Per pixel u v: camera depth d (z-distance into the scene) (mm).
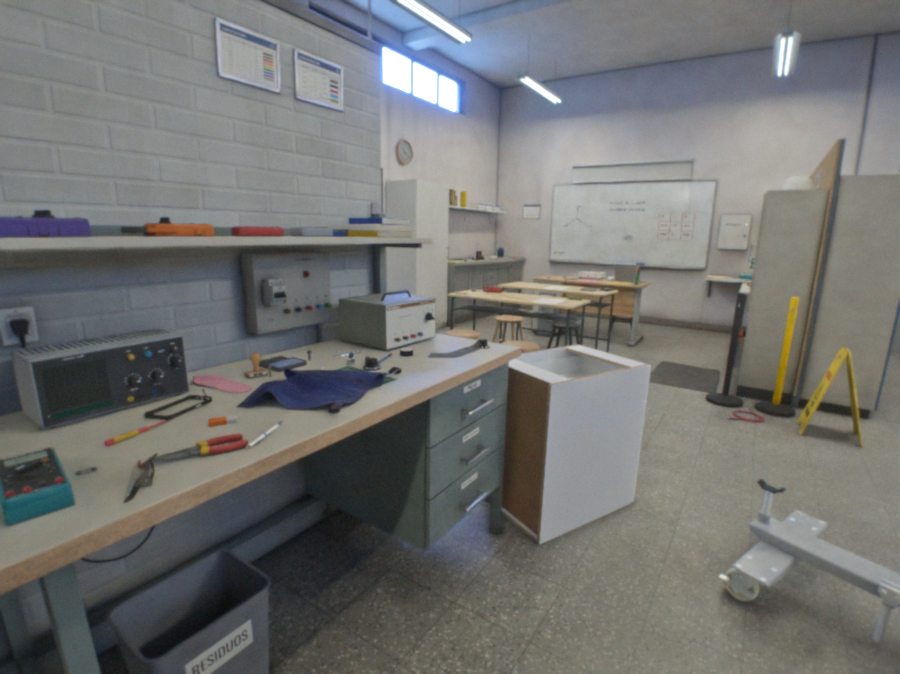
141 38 1229
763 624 1524
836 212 3257
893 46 5014
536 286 5067
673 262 6774
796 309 3324
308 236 1552
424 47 5779
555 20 5241
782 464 2666
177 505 758
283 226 1708
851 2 4441
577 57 6331
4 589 570
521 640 1468
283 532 1908
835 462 2689
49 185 1114
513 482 2093
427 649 1429
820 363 3473
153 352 1138
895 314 3166
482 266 6995
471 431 1658
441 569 1788
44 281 1134
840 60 5310
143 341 1116
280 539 1899
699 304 6697
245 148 1538
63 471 736
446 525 1603
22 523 660
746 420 3318
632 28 5365
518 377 1985
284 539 1917
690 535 2011
